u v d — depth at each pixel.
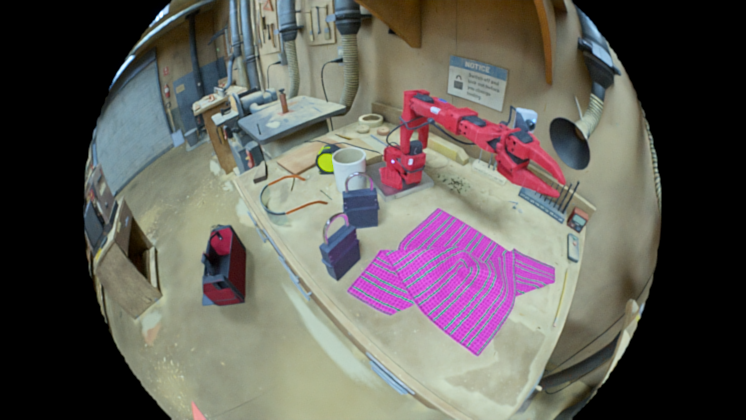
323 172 0.665
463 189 0.603
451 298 0.380
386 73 0.827
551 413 0.479
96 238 0.507
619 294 0.372
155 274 1.203
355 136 0.850
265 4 1.050
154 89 2.367
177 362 0.791
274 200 0.600
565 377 0.394
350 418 0.755
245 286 1.313
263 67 1.666
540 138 0.517
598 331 0.475
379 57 0.799
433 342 0.327
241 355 0.965
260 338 1.065
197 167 2.564
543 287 0.369
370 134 0.835
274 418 0.704
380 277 0.424
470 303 0.369
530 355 0.272
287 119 0.851
